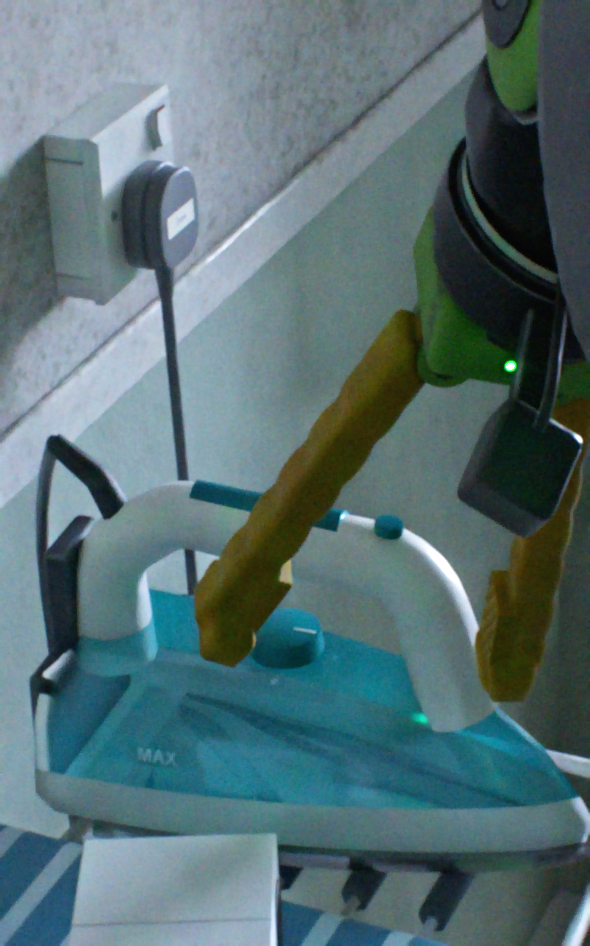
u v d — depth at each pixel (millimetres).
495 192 638
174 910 993
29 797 1354
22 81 1241
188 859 1022
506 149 631
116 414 1385
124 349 1369
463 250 656
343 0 1598
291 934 1063
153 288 1406
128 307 1381
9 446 1266
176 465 1367
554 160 554
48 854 1123
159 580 1466
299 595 1669
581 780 2307
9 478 1271
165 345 1334
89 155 1256
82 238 1280
